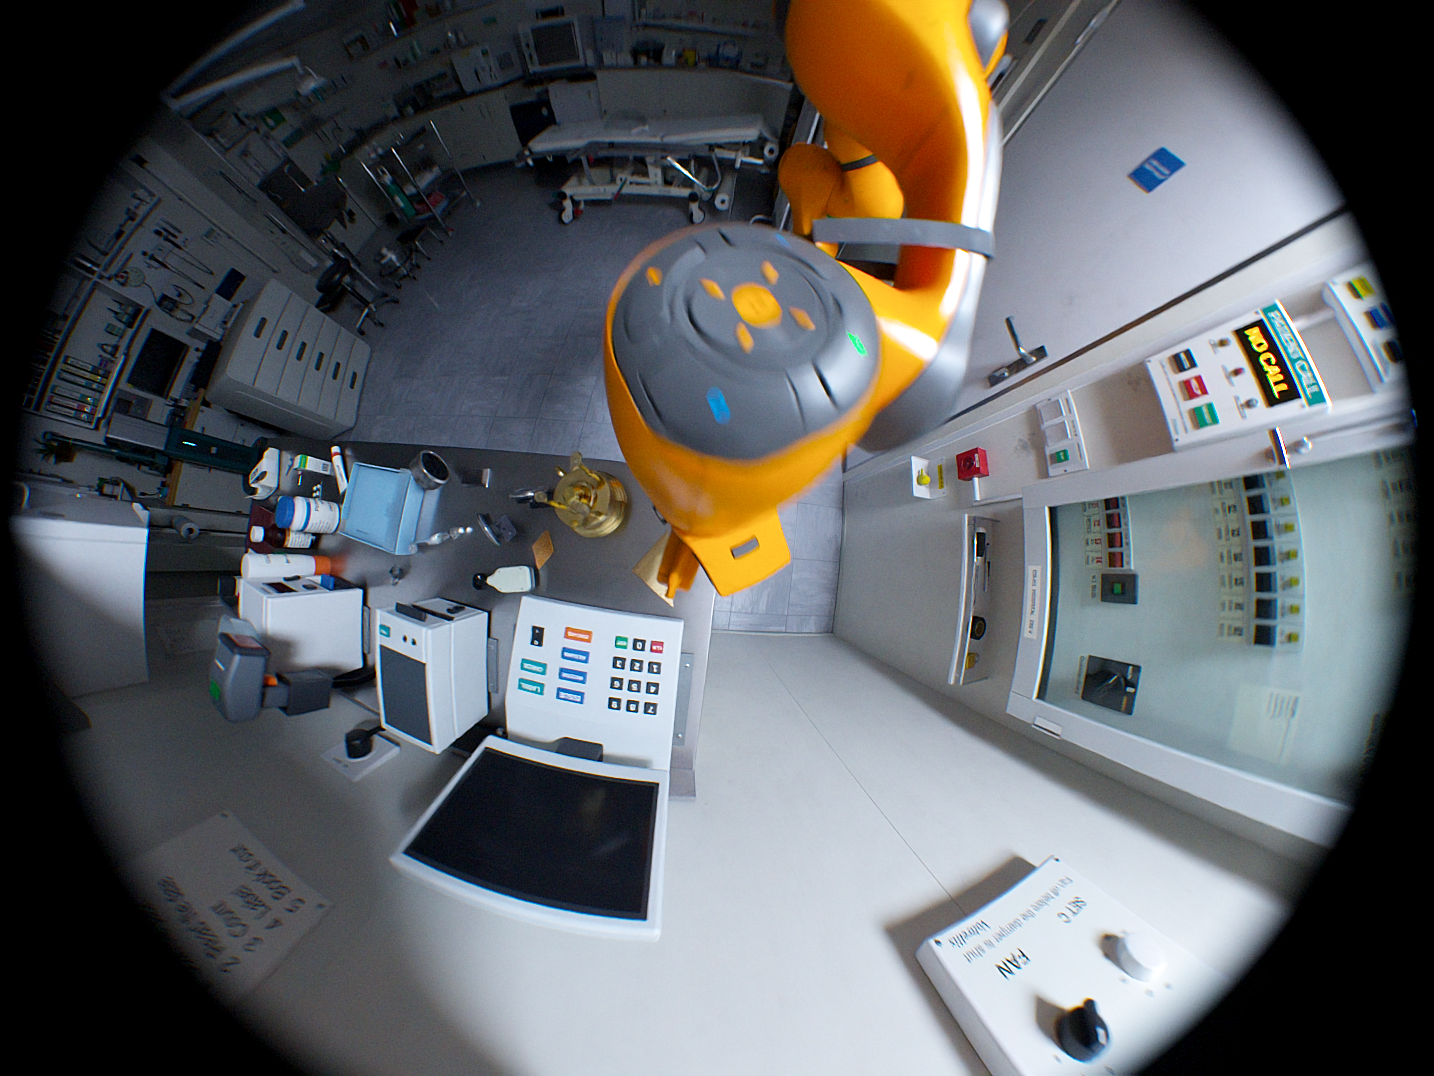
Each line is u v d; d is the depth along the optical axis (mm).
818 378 56
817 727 507
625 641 336
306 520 247
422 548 332
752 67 915
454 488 363
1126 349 207
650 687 318
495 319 1353
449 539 352
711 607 387
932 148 62
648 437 59
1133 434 225
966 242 77
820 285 50
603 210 1591
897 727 478
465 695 273
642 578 379
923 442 851
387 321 1253
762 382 50
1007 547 513
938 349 96
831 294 50
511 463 381
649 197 1666
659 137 956
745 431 54
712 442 56
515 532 366
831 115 79
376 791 138
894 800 275
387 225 1376
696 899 149
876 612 1020
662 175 1301
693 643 378
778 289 50
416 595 330
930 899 114
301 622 185
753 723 524
